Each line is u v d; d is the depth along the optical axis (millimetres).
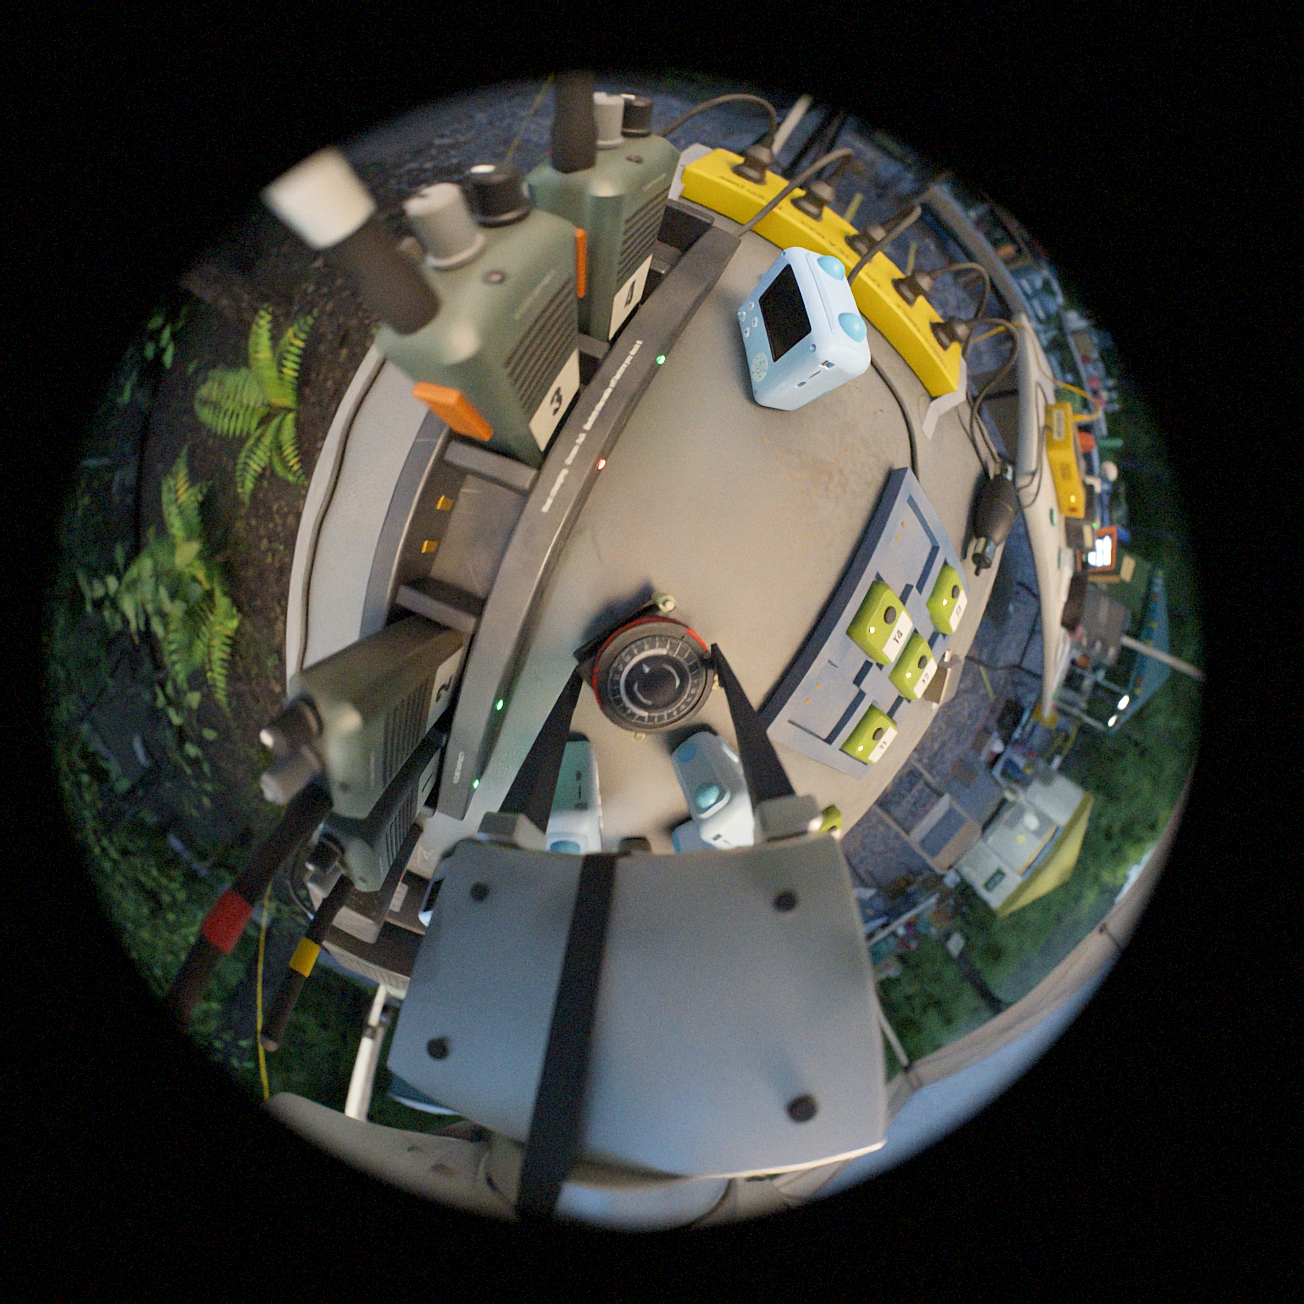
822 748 234
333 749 62
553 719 147
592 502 171
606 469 165
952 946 1541
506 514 148
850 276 80
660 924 53
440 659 120
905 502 166
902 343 119
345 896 77
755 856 61
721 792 163
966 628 249
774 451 169
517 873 71
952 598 190
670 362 143
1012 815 3207
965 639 255
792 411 159
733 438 164
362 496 146
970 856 2892
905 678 210
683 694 165
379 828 93
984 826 3884
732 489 176
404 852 205
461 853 78
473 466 109
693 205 78
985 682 1443
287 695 62
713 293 121
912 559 194
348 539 154
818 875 51
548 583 176
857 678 222
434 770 167
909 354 124
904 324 99
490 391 59
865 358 79
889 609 180
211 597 619
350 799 69
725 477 173
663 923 53
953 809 2315
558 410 110
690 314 107
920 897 2249
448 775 166
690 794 180
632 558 185
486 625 139
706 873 61
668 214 63
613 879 64
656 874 64
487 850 78
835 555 198
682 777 197
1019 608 1296
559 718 147
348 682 69
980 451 163
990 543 172
